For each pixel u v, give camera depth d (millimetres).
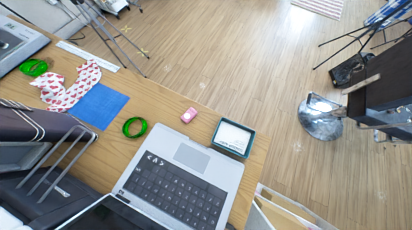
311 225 452
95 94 332
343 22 1673
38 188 200
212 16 1573
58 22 1219
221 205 250
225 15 1594
